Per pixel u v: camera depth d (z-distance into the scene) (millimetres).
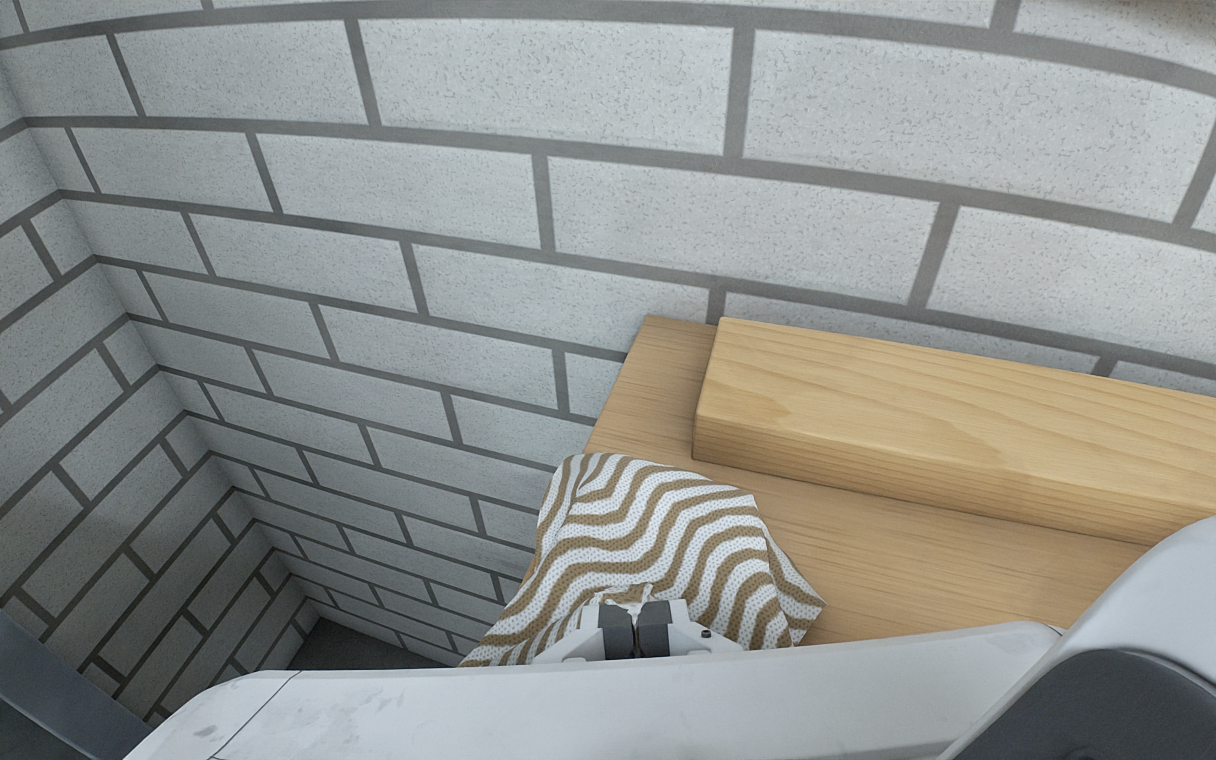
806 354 364
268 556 1059
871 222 368
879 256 380
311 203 510
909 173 342
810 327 429
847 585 297
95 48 476
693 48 339
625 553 298
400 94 418
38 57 504
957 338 396
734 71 340
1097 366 372
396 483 765
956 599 287
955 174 333
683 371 415
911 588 293
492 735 116
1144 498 279
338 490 832
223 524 949
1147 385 332
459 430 648
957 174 333
